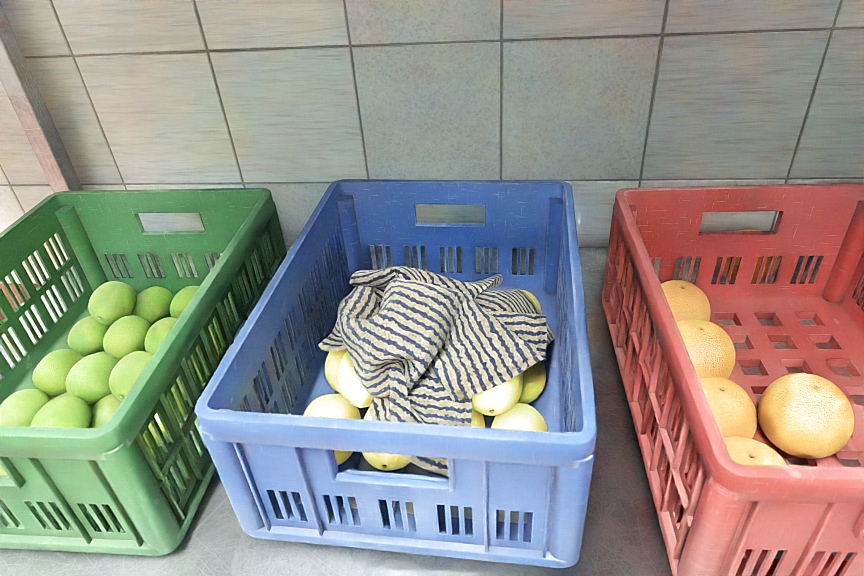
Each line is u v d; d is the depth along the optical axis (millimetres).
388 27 779
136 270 845
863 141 802
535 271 799
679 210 705
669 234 725
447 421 559
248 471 484
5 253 700
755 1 719
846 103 776
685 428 460
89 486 486
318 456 466
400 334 540
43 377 675
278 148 896
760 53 752
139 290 865
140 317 707
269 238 763
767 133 809
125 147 921
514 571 511
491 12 756
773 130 806
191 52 826
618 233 705
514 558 499
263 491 505
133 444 467
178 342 532
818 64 752
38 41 837
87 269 830
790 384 555
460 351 576
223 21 796
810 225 705
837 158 819
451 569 516
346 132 870
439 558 525
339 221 770
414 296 557
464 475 455
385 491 481
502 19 761
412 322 545
